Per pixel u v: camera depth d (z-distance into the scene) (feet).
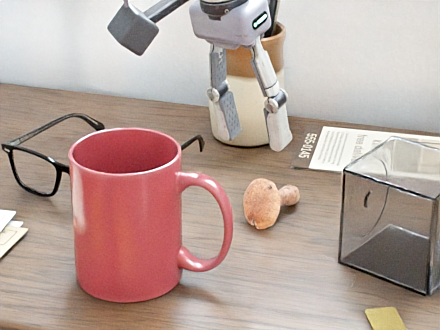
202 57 3.600
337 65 3.476
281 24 3.253
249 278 2.584
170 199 2.434
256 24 2.495
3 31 3.778
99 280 2.471
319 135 3.354
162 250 2.462
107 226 2.402
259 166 3.154
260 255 2.683
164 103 3.599
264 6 2.512
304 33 3.465
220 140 3.296
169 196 2.427
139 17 2.339
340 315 2.439
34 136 3.347
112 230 2.404
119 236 2.408
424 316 2.437
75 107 3.564
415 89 3.434
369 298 2.504
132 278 2.454
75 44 3.717
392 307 2.455
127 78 3.712
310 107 3.561
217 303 2.483
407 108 3.467
